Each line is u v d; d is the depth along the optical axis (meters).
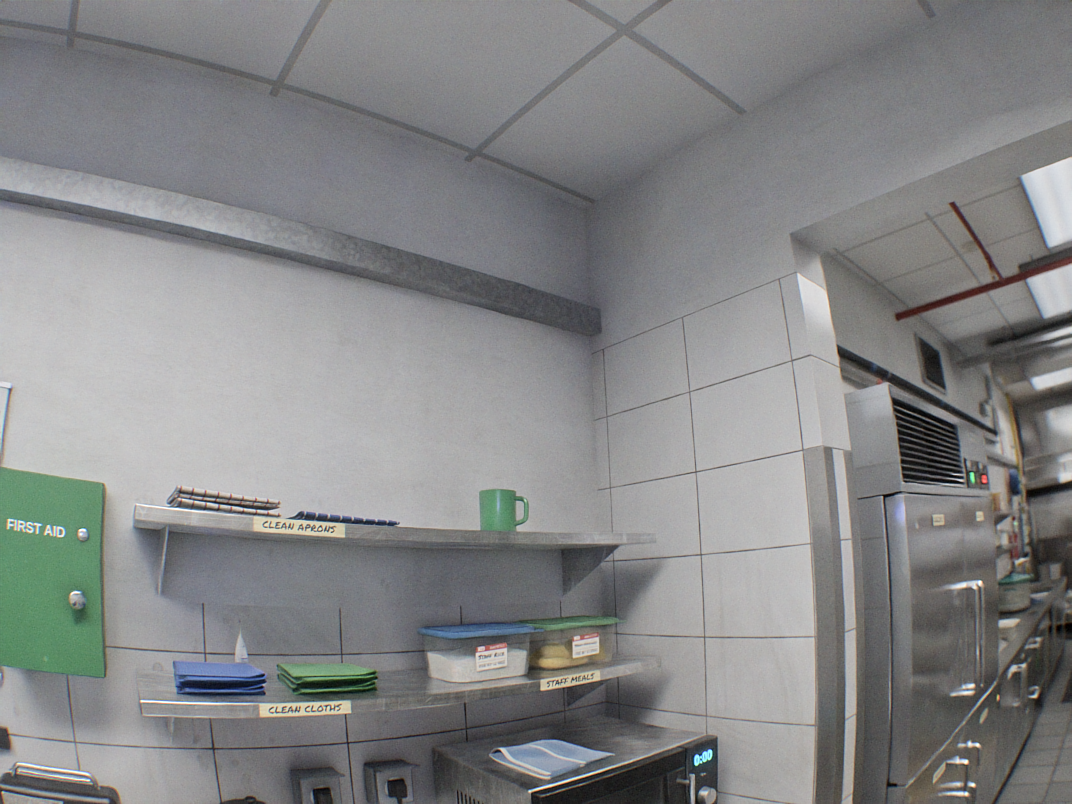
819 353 1.343
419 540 1.081
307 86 1.331
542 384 1.723
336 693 0.961
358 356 1.383
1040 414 6.766
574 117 1.553
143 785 0.827
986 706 1.792
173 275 1.119
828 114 1.320
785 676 1.223
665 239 1.700
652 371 1.673
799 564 1.254
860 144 1.248
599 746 1.198
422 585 1.359
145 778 0.835
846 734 1.129
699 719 1.370
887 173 1.191
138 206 1.037
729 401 1.466
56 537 0.768
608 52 1.316
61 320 0.934
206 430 1.116
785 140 1.415
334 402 1.321
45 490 0.771
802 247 1.421
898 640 1.328
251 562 1.119
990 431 5.464
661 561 1.552
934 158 1.101
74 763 0.745
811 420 1.287
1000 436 5.930
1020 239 3.000
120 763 0.812
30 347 0.880
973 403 5.244
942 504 1.624
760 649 1.286
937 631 1.442
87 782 0.749
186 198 1.115
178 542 1.027
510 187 1.809
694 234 1.619
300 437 1.251
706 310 1.557
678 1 1.152
